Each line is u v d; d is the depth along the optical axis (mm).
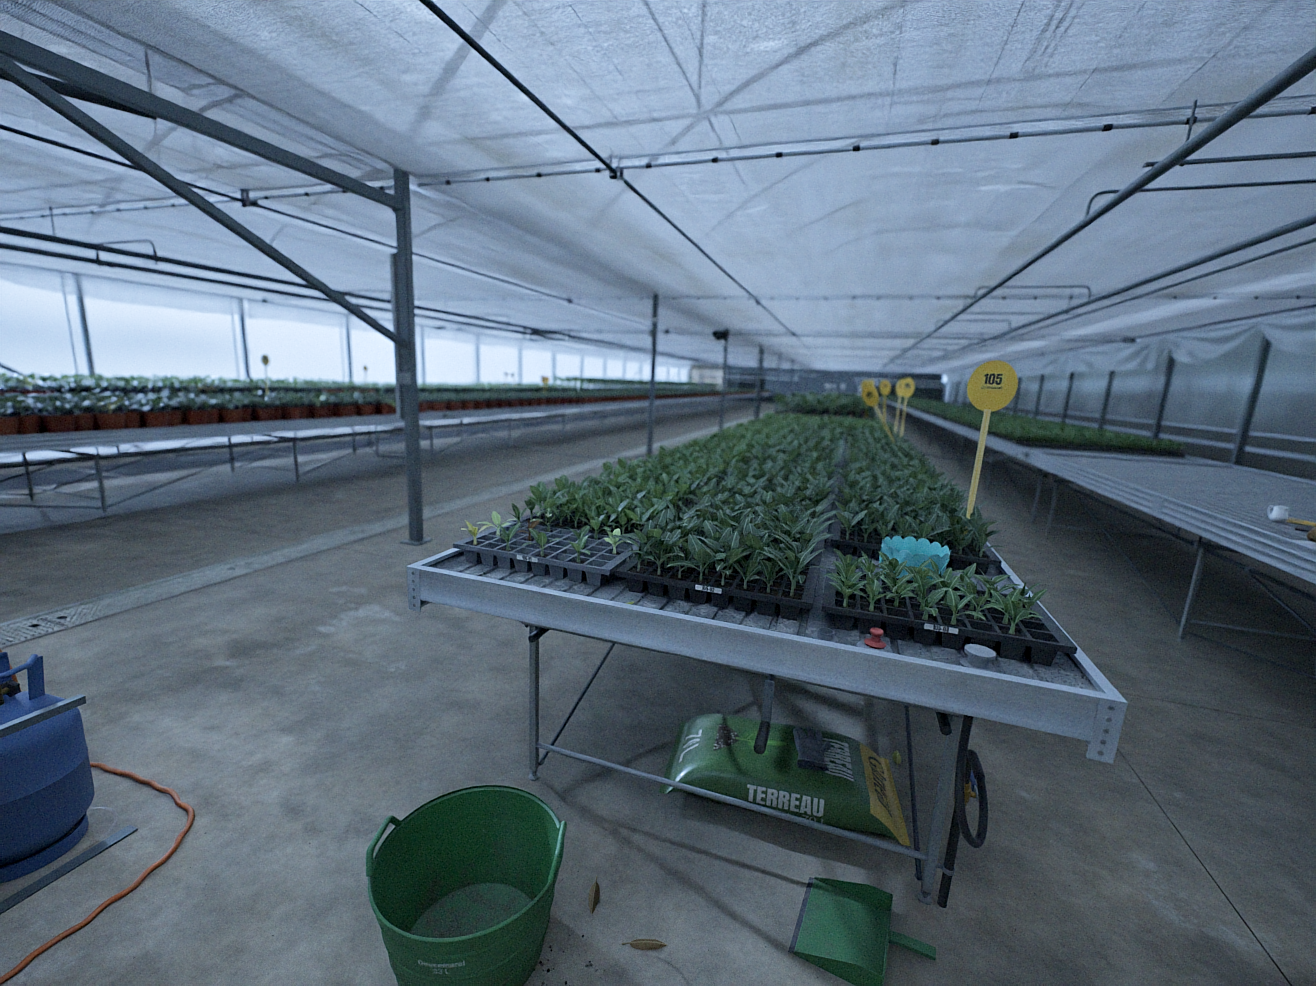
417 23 2263
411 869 1438
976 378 1935
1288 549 2404
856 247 5512
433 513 5573
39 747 1500
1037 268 6054
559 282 8436
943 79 2493
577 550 1595
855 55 2330
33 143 3772
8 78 2215
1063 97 2604
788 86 2613
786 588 1471
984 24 2111
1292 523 2893
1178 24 2049
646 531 1630
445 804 1512
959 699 1153
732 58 2408
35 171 4363
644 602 1478
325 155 3745
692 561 1520
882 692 1201
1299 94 2491
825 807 1776
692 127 3080
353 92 2854
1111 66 2338
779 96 2700
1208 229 4432
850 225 4768
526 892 1534
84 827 1666
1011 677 1124
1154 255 5295
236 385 9816
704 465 3033
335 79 2731
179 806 1779
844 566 1503
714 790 1859
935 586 1547
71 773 1583
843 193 3991
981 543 1826
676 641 1348
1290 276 5862
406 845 1426
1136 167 3323
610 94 2755
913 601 1428
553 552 1667
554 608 1450
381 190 3887
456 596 1553
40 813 1517
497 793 1553
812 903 1549
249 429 5740
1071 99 2618
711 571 1571
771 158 3387
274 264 8064
